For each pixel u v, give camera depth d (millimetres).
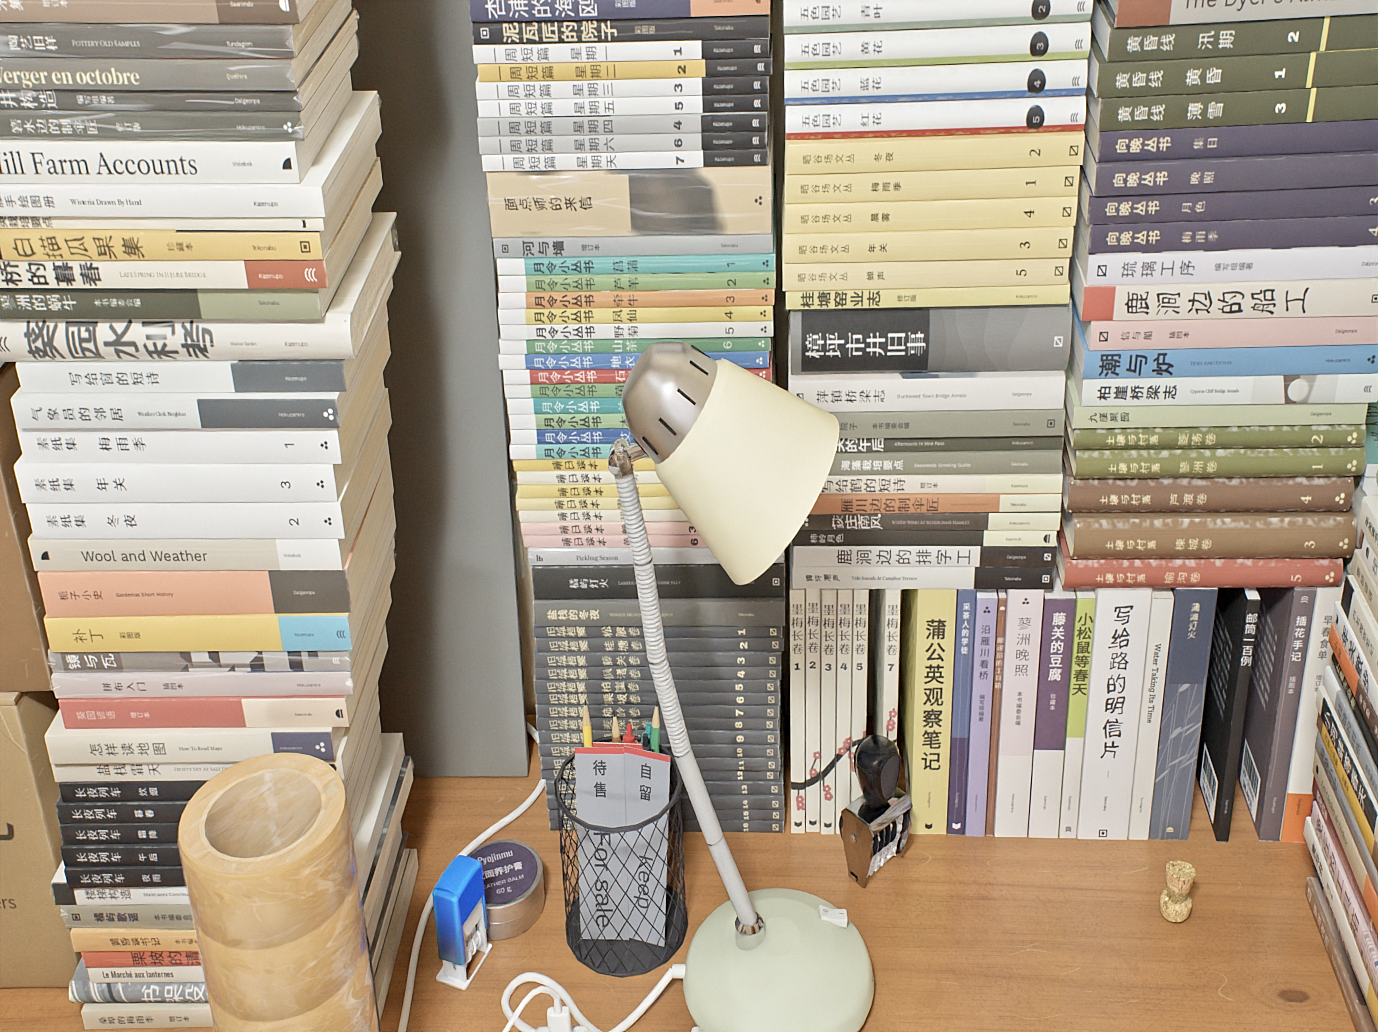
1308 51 1104
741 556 1054
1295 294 1171
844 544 1288
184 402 1046
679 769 1188
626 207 1182
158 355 1038
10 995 1314
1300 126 1126
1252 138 1131
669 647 1339
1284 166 1134
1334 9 1088
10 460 1136
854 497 1268
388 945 1308
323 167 997
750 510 1036
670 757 1294
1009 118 1138
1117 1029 1238
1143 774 1366
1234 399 1210
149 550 1100
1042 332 1205
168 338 1030
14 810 1240
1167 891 1319
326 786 1016
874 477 1264
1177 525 1261
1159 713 1340
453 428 1372
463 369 1354
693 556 1302
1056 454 1248
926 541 1282
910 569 1295
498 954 1318
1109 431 1231
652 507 1285
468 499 1394
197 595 1113
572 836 1422
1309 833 1301
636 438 1055
